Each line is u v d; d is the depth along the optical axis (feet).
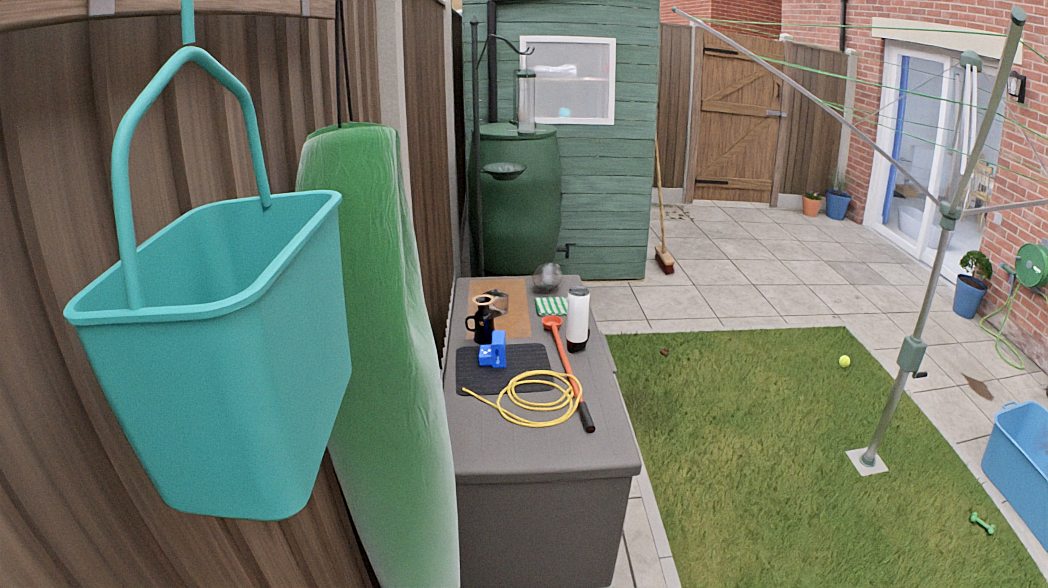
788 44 14.590
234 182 1.587
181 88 1.186
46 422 0.733
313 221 0.910
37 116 0.655
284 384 0.783
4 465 0.580
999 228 9.663
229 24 1.419
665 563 5.630
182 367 0.663
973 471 6.171
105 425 0.906
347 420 2.326
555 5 9.141
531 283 7.491
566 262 11.756
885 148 14.804
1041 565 4.287
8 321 0.642
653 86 9.974
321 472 2.497
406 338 2.172
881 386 8.327
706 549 5.754
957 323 10.303
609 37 9.477
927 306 5.451
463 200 15.124
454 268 11.479
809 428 7.502
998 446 5.771
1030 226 8.513
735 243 14.290
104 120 0.888
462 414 5.048
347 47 2.953
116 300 0.768
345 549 2.732
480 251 7.937
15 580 0.553
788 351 9.444
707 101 15.612
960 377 8.386
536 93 15.271
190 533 1.222
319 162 1.910
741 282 12.074
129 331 0.629
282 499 0.816
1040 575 4.160
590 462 4.473
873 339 9.751
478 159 7.284
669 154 16.666
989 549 4.850
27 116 0.623
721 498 6.447
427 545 2.703
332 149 1.894
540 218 9.374
